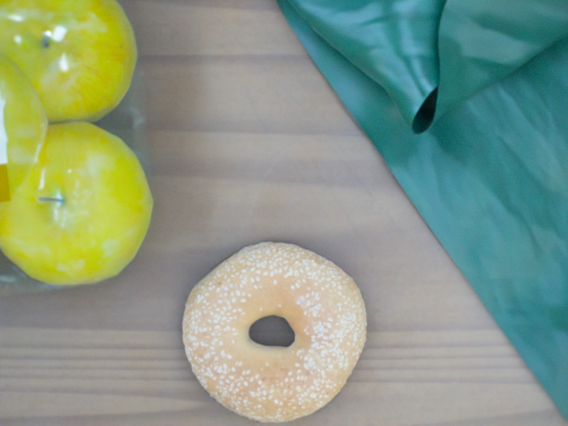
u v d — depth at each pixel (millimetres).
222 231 514
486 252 504
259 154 515
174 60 516
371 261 513
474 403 510
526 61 500
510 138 506
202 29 517
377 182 514
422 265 513
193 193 514
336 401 511
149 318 512
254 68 516
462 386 510
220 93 516
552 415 510
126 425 511
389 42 477
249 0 517
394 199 514
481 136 507
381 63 480
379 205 514
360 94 509
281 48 516
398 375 511
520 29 484
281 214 514
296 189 514
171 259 513
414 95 476
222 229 514
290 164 514
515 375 511
